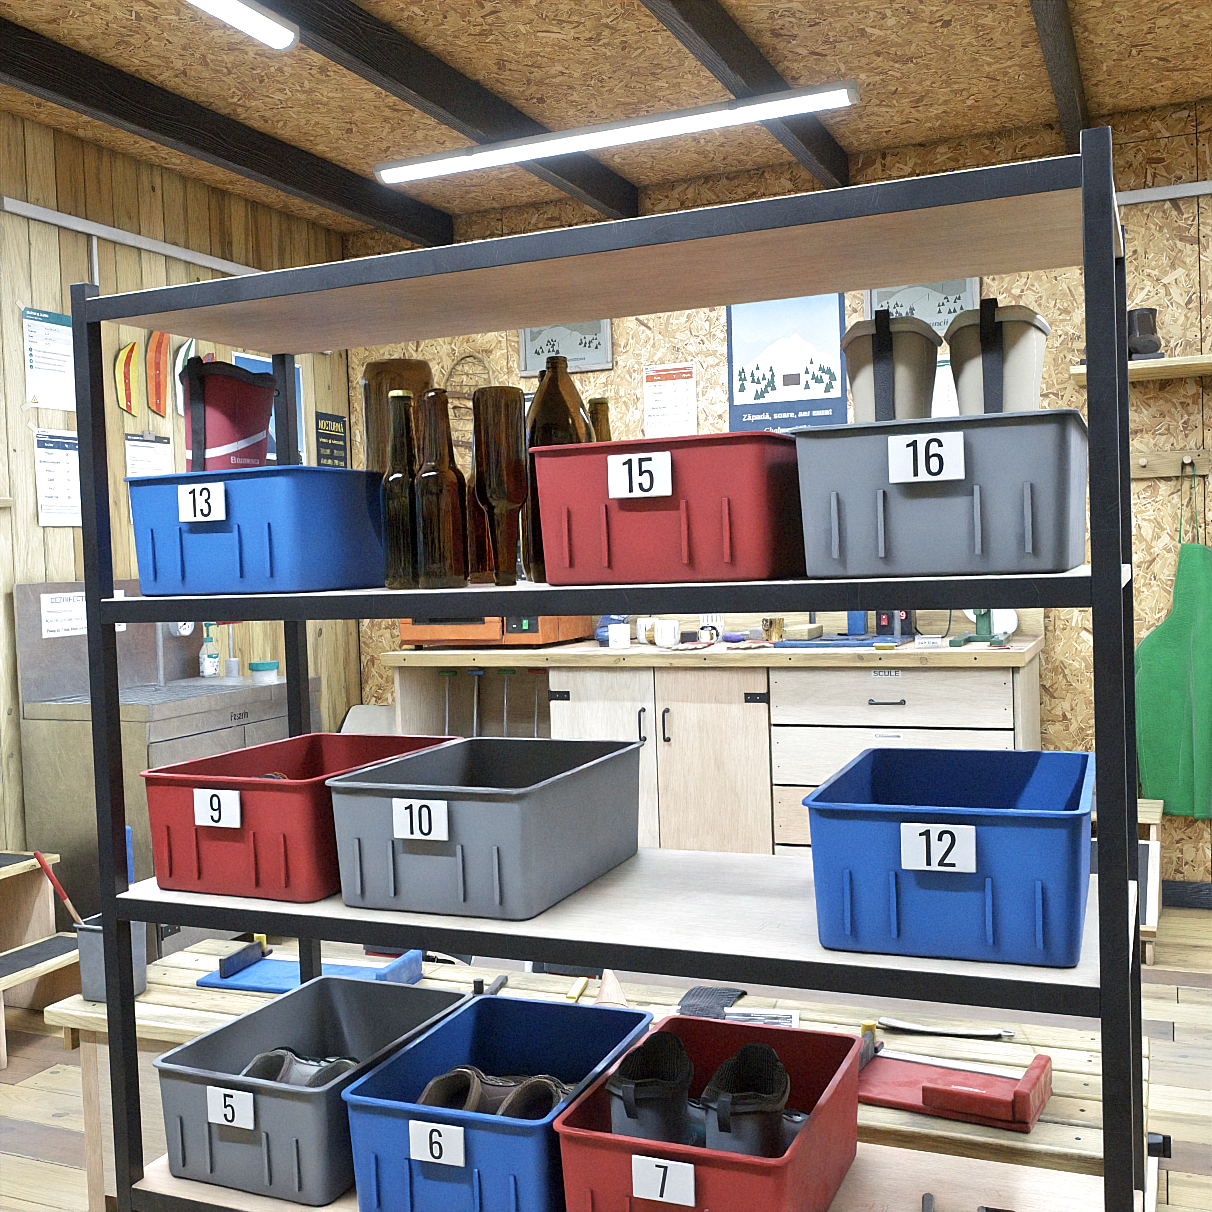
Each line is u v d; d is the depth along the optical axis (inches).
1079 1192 60.44
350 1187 63.56
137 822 144.72
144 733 143.71
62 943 139.09
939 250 56.18
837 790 55.80
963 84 154.50
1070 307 170.27
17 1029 138.22
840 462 49.88
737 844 164.94
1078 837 47.47
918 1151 65.18
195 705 149.88
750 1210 52.83
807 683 160.37
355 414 214.52
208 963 99.27
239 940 168.62
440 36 134.83
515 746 71.78
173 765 66.54
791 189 184.11
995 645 152.53
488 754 72.43
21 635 150.92
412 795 58.16
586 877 62.35
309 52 137.74
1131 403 167.91
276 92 149.03
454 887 57.75
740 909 57.52
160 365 174.10
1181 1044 122.80
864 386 52.69
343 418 213.22
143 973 92.70
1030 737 160.75
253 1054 71.67
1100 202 44.77
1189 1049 121.53
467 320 68.67
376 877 59.28
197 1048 67.81
